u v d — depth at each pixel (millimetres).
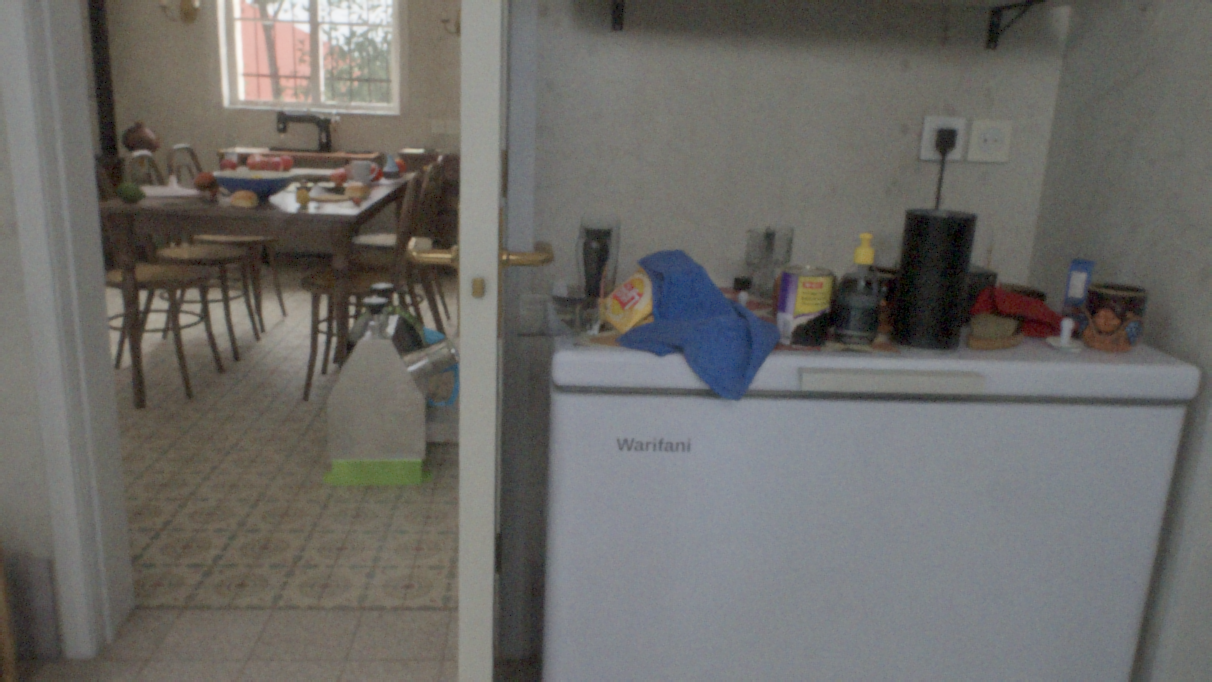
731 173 1872
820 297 1377
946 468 1411
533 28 1766
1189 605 1482
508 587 2058
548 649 1457
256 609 2257
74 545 1970
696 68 1817
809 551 1432
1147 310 1578
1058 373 1379
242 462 3111
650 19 1788
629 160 1853
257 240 4572
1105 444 1418
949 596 1467
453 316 5207
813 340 1392
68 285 1884
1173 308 1514
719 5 1790
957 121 1863
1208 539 1454
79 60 1907
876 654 1485
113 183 5712
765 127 1854
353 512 2786
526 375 1937
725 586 1438
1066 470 1425
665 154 1854
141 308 5079
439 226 6392
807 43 1818
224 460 3121
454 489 2978
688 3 1785
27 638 2011
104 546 2045
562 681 1462
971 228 1361
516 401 1949
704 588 1436
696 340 1332
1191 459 1464
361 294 3596
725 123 1847
